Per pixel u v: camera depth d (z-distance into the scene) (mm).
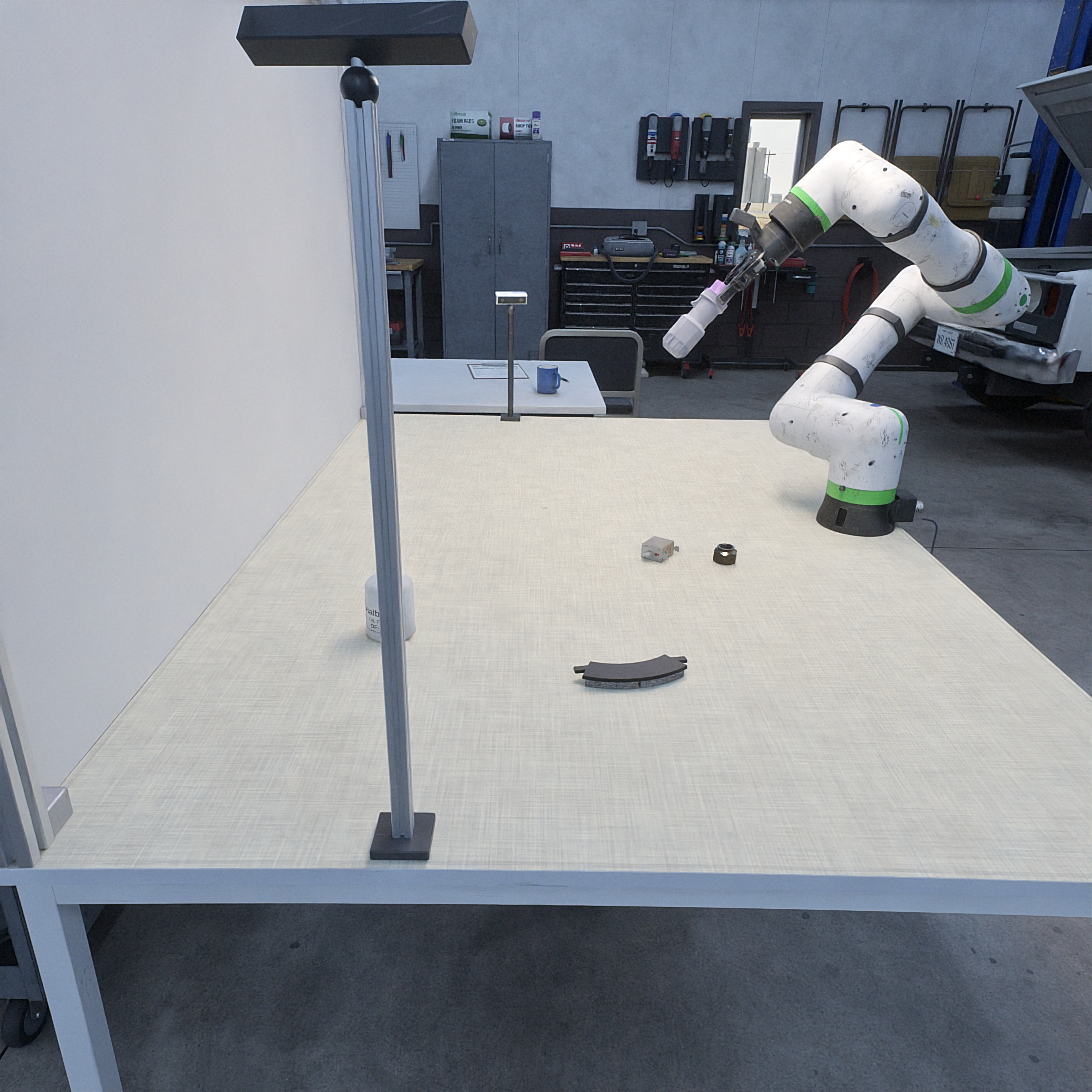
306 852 859
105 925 1758
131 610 1105
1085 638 3005
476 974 1658
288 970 1661
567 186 7140
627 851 869
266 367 1636
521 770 987
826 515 1744
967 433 5658
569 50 6758
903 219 1467
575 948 1719
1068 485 4640
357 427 2424
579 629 1312
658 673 1160
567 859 856
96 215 1009
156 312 1166
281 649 1237
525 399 3054
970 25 6683
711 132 6908
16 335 859
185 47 1259
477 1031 1548
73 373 962
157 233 1168
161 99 1180
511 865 847
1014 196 6404
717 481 2023
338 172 2207
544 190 6702
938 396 6732
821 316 7538
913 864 863
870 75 6814
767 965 1693
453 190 6708
